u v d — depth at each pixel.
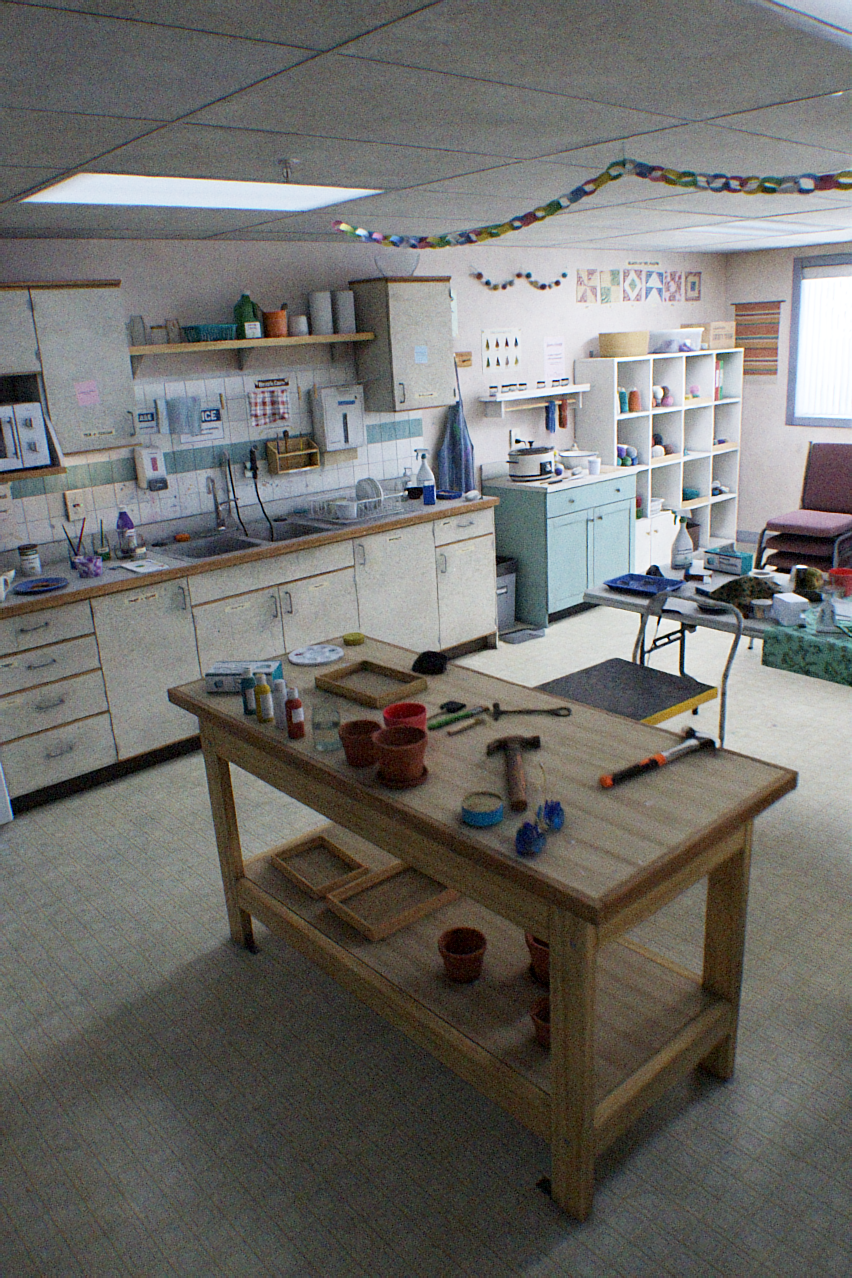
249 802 3.861
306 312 4.881
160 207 3.328
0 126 2.014
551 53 1.750
